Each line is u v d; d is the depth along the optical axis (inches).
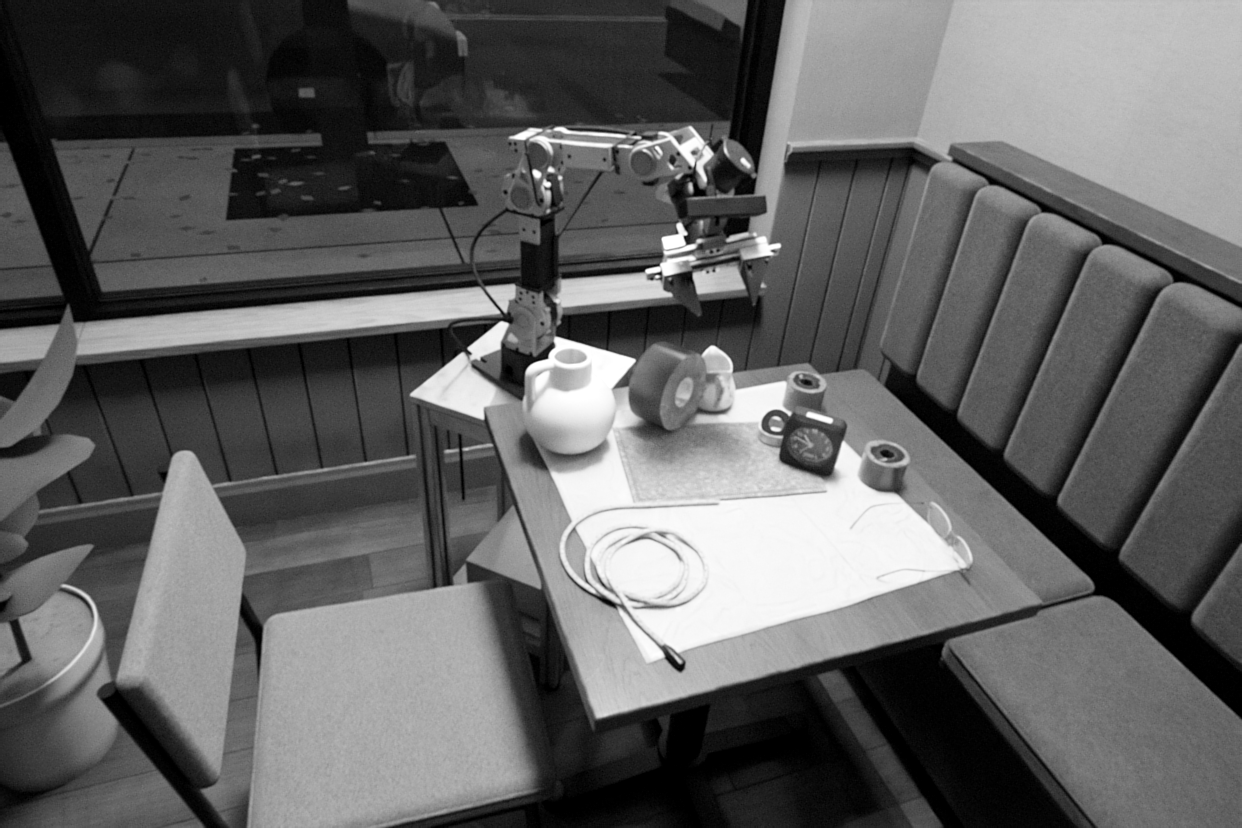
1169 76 60.37
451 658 52.22
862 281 95.69
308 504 87.00
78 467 76.80
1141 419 57.59
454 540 86.46
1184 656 59.98
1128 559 60.16
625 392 58.24
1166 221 60.38
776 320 94.74
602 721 36.51
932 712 62.56
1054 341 63.92
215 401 77.57
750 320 93.47
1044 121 71.29
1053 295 63.36
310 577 80.87
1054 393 64.45
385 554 84.13
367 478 87.61
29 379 70.82
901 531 47.88
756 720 70.86
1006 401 69.37
